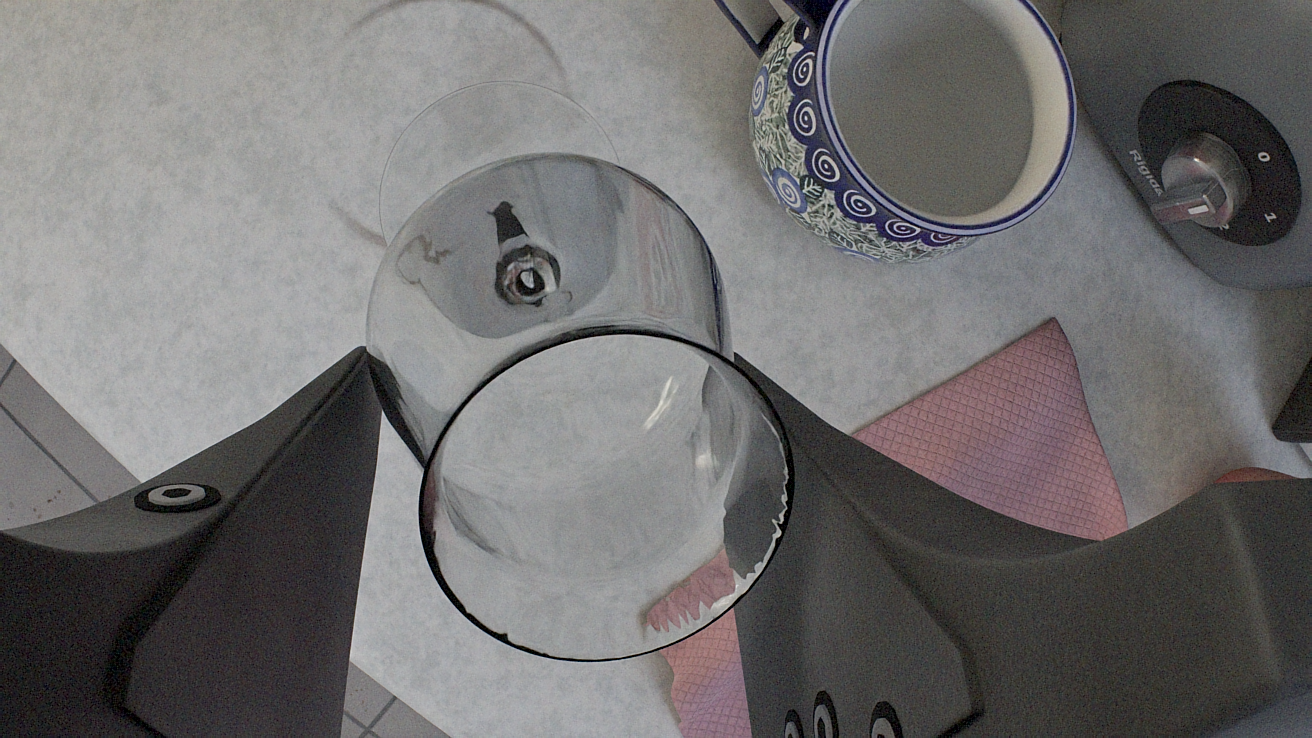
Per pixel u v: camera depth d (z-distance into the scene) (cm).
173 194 32.9
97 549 6.0
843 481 9.7
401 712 124.4
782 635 11.4
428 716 35.5
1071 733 5.2
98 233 32.5
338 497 12.3
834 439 11.0
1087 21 34.1
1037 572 5.7
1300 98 26.8
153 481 8.8
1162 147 33.5
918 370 37.2
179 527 7.5
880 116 35.6
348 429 12.7
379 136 33.9
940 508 9.0
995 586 6.3
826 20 27.0
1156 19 30.2
